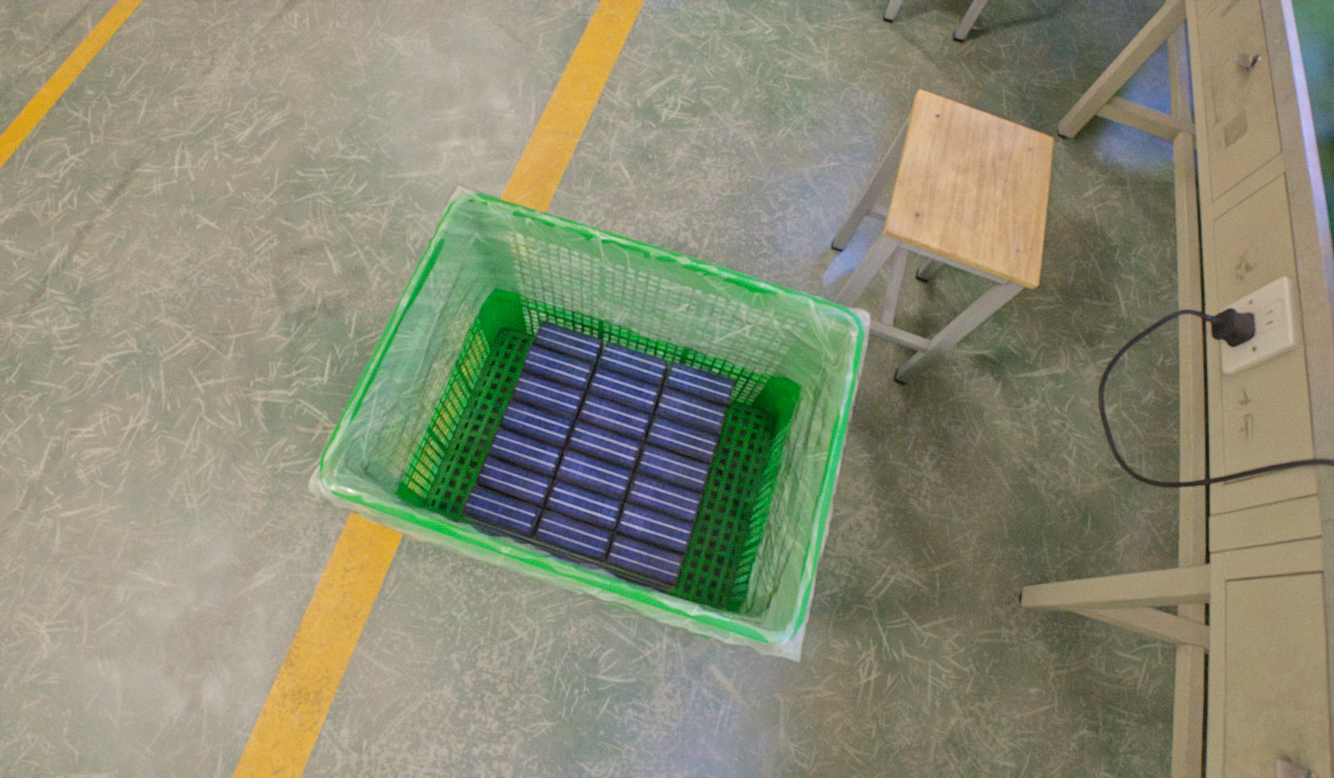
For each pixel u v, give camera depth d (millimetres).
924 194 982
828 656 1159
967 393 1365
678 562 1000
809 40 1701
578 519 1034
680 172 1513
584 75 1599
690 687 1126
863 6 1767
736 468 1254
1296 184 676
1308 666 520
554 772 1063
